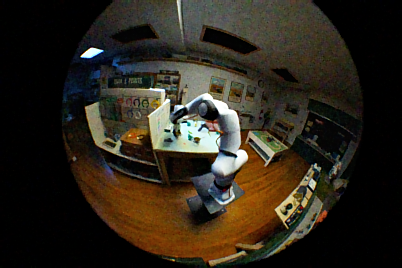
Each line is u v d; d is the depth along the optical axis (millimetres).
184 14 641
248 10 446
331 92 794
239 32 1009
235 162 379
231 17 670
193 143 879
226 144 392
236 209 727
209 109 404
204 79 2702
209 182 576
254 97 3391
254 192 1010
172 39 1242
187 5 452
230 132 393
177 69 2375
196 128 1265
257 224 407
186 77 2541
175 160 1323
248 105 3451
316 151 1298
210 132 1232
